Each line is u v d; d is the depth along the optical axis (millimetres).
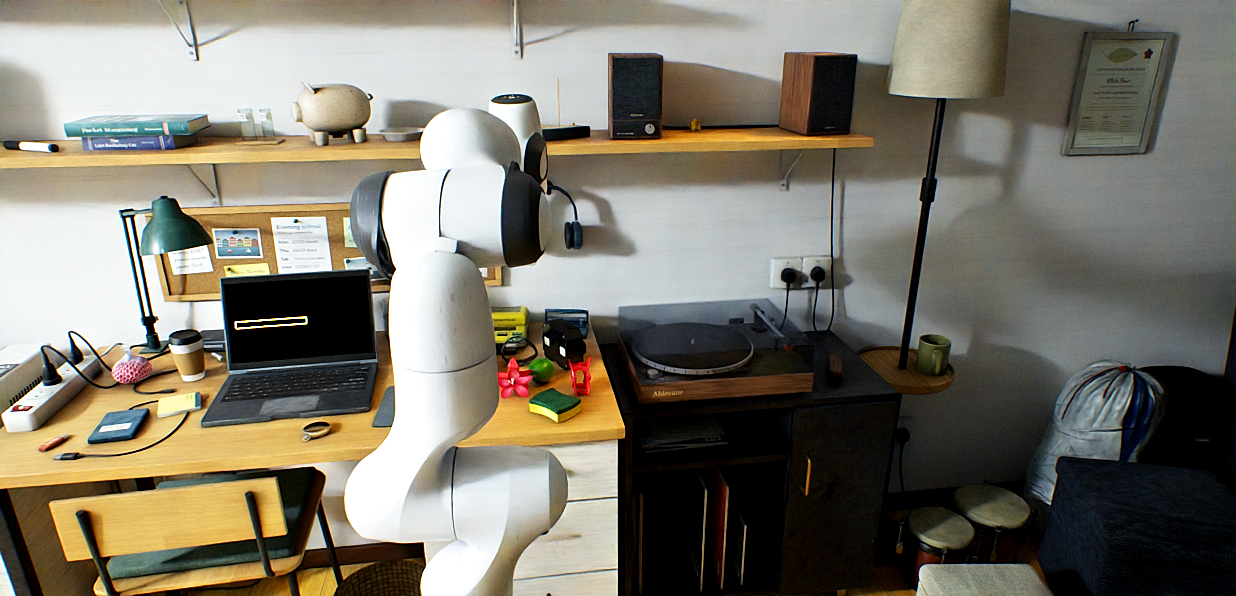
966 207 2137
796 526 1902
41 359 1776
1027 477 2366
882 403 1811
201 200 1809
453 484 859
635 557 1939
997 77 1739
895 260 2161
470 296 776
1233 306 2411
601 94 1868
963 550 2023
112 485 2029
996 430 2438
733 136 1782
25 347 1787
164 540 1432
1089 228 2225
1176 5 2023
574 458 1532
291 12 1698
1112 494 1925
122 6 1642
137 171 1764
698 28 1849
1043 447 2304
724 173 1990
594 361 1790
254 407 1548
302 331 1713
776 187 2026
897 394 1818
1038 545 2306
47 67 1661
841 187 2056
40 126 1699
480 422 826
